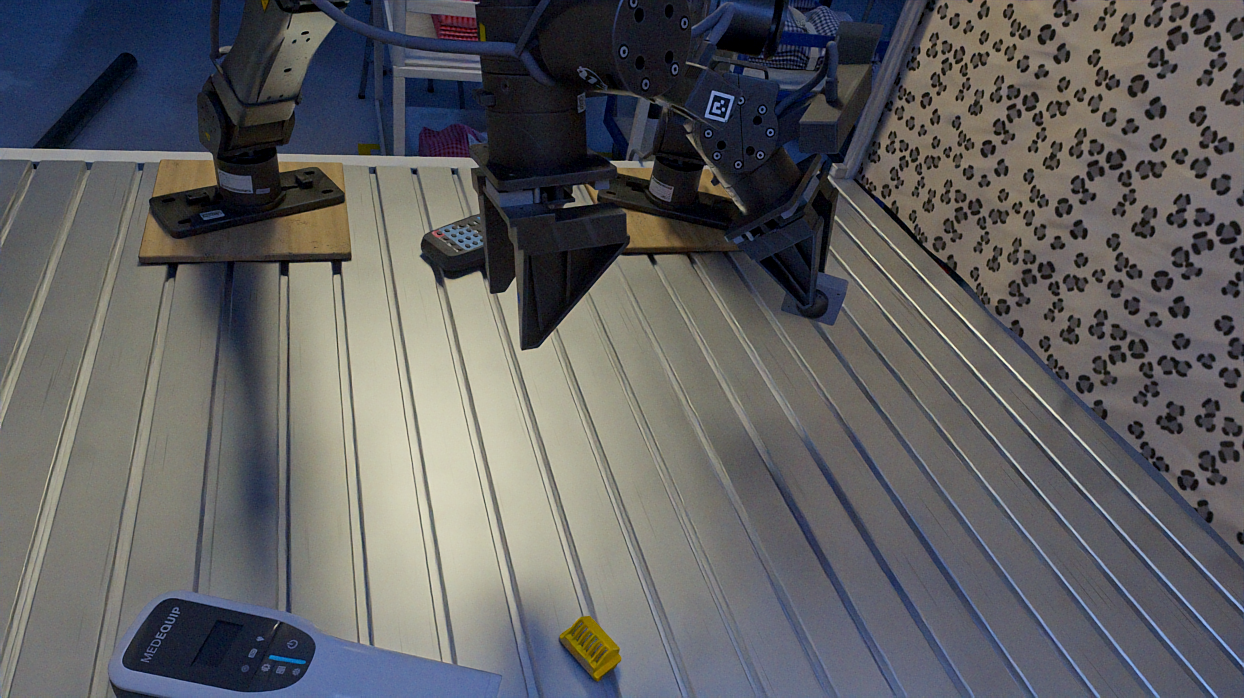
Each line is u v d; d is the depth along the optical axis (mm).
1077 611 668
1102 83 856
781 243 697
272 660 461
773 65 2102
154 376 702
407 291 837
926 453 787
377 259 871
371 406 704
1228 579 728
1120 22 835
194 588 547
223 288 794
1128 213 839
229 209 859
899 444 790
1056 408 883
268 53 674
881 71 1151
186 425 652
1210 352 772
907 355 910
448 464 669
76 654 500
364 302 811
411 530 613
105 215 845
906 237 1134
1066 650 636
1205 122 759
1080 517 756
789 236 689
